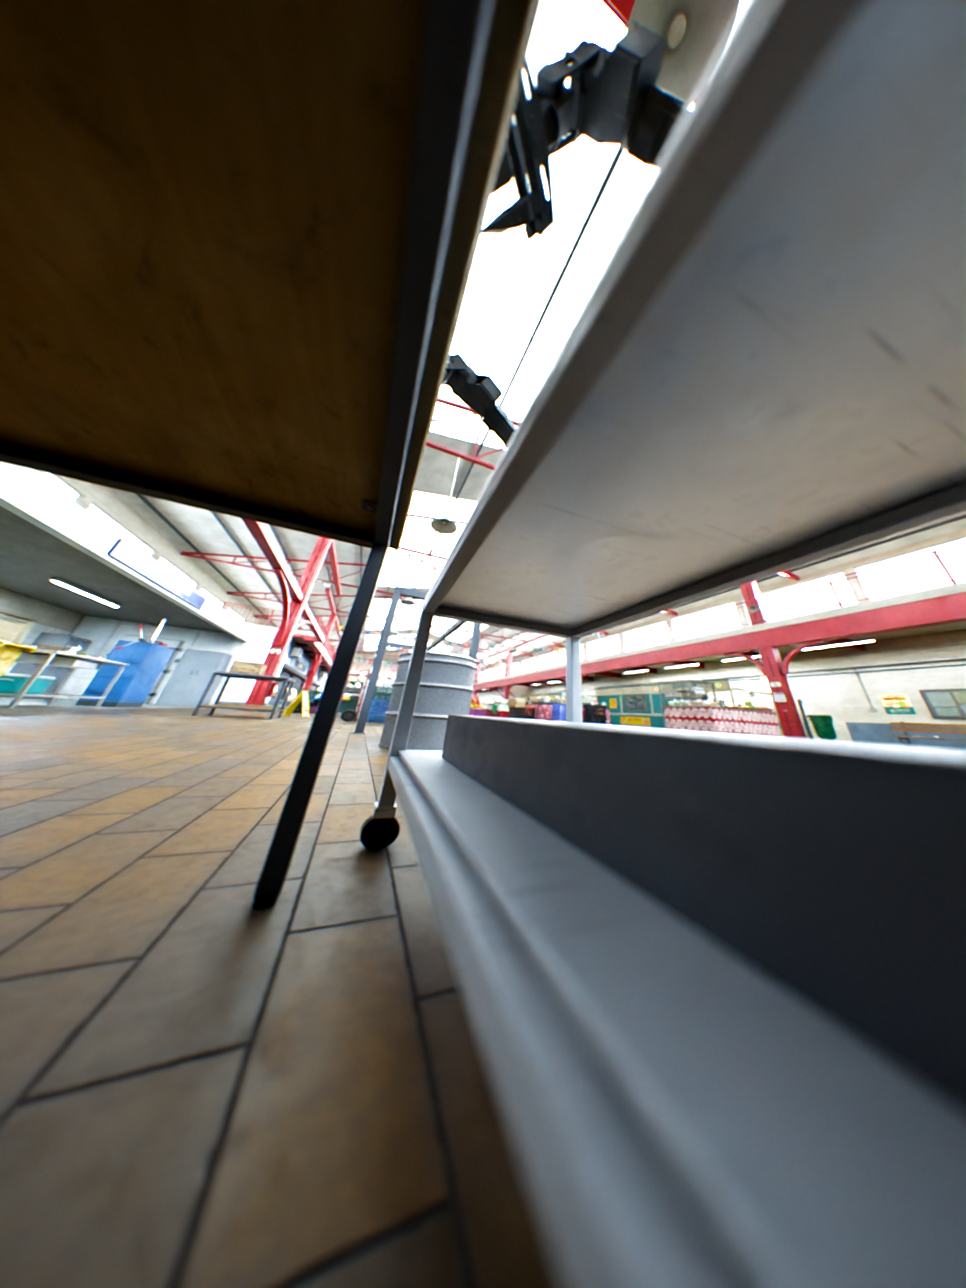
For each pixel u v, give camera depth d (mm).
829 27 105
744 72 113
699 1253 55
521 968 115
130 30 164
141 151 200
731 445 285
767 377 229
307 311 277
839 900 91
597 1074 82
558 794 223
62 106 186
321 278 255
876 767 91
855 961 86
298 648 14439
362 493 508
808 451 286
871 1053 81
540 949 111
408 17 157
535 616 802
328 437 406
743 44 113
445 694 2090
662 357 221
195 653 7522
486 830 219
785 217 157
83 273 261
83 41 167
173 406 376
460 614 783
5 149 203
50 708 3659
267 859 391
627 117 360
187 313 284
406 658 2236
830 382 230
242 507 541
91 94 182
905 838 84
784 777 110
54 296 277
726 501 356
